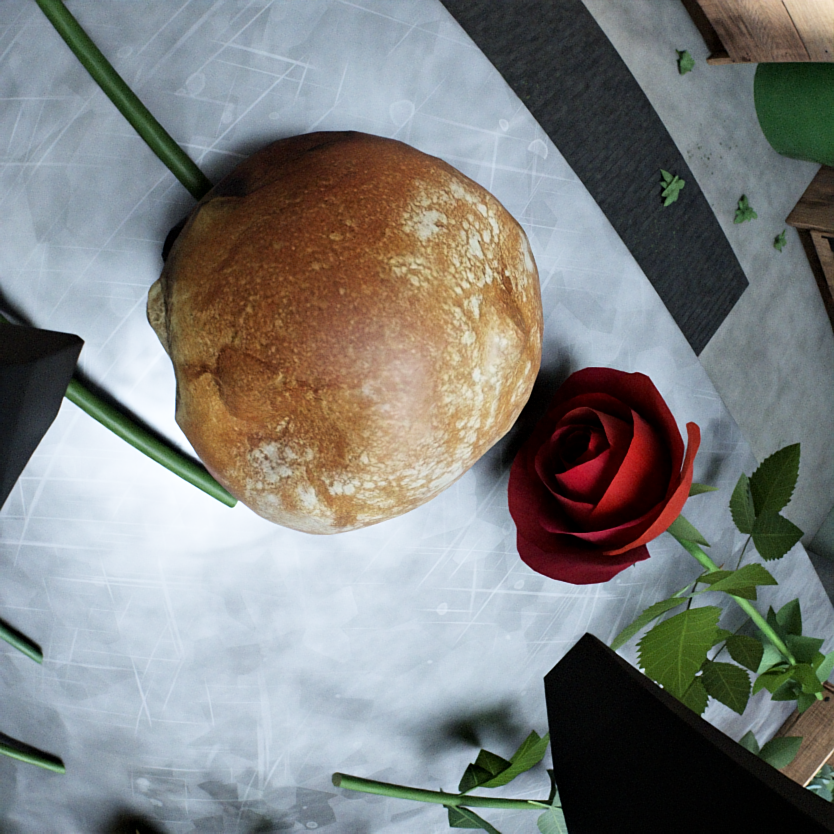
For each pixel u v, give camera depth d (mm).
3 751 105
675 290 1525
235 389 105
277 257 100
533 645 262
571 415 194
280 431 115
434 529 210
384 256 107
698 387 270
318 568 187
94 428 129
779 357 1919
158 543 150
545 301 208
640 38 1212
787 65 1363
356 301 105
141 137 113
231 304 99
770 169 1617
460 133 169
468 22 975
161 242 128
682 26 1266
